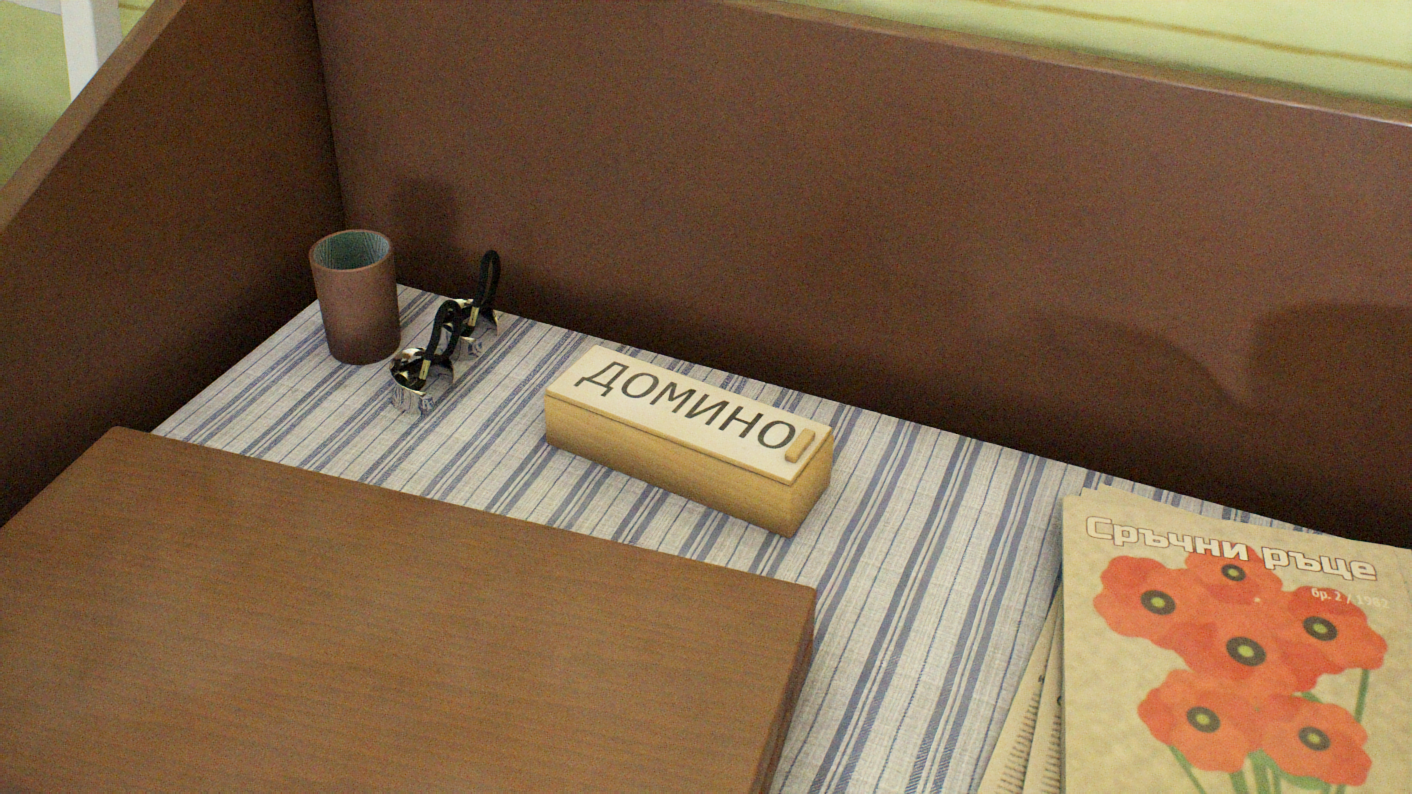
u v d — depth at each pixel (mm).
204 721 658
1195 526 833
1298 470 916
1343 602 781
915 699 749
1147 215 868
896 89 893
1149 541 820
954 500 890
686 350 1077
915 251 949
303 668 687
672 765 643
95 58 1032
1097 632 757
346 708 667
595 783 634
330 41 1064
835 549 848
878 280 973
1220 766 682
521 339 1033
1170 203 858
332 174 1127
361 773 635
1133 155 852
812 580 825
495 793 628
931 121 895
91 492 795
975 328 961
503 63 1008
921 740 726
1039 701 740
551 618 720
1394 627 766
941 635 790
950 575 832
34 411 884
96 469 812
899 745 723
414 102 1061
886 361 1006
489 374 994
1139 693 721
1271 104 802
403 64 1046
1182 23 851
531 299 1116
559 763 643
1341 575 800
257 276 1066
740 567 833
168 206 956
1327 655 747
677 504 880
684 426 873
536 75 1002
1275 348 878
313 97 1081
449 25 1010
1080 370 944
